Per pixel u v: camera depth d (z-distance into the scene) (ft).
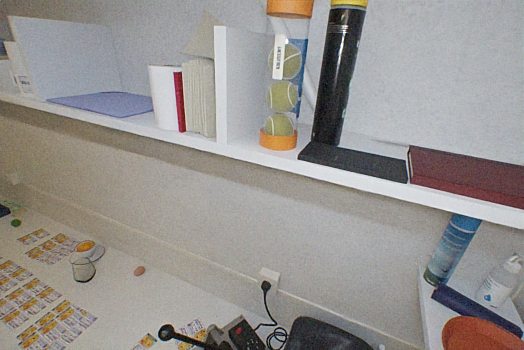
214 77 1.622
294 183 2.628
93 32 2.621
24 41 2.149
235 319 3.579
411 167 1.522
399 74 1.885
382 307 2.813
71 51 2.482
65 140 4.012
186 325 3.576
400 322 2.796
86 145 3.837
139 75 2.881
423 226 2.267
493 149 1.838
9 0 3.252
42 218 5.395
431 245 2.307
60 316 3.563
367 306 2.893
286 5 1.302
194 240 3.695
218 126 1.665
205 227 3.478
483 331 1.852
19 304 3.677
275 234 3.014
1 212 5.301
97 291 3.955
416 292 2.564
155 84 1.754
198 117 1.768
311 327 2.796
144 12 2.533
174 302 3.884
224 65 1.476
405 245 2.409
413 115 1.954
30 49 2.197
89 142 3.776
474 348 1.753
